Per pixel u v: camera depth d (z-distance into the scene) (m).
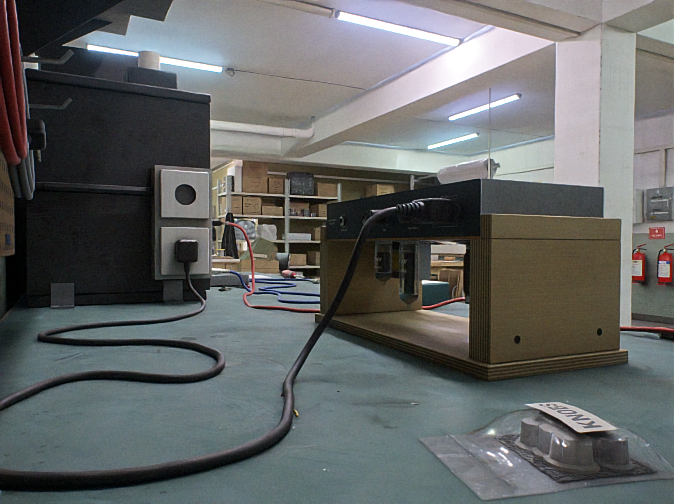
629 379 0.416
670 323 6.504
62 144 0.877
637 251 6.756
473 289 0.429
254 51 4.638
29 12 0.715
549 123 7.298
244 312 0.814
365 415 0.323
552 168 8.062
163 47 4.562
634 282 6.723
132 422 0.309
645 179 6.776
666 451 0.270
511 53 3.859
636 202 6.740
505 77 4.235
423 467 0.248
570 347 0.449
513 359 0.421
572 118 3.394
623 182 3.332
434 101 4.939
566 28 3.284
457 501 0.215
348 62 4.901
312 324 0.693
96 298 0.904
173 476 0.237
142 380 0.401
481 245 0.420
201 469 0.242
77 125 0.886
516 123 7.302
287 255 6.503
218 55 4.742
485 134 8.022
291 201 9.201
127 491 0.223
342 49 4.578
